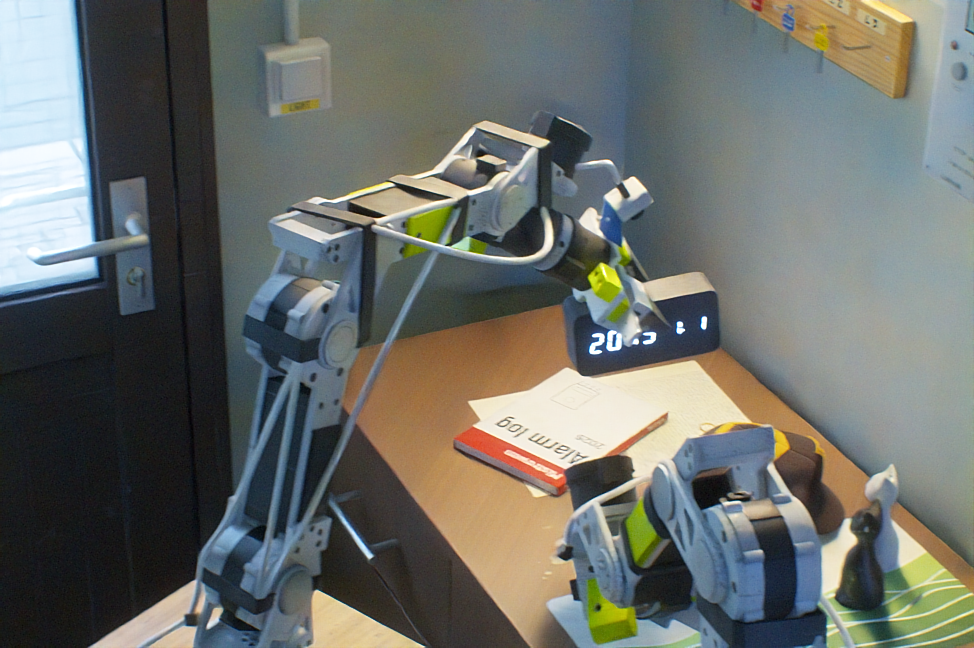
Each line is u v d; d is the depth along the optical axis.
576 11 2.510
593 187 2.648
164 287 2.414
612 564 1.591
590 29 2.532
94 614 2.603
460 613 2.122
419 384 2.369
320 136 2.427
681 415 2.319
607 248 1.918
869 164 2.134
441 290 2.613
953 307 2.048
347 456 2.369
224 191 2.403
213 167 2.368
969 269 2.011
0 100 2.235
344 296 1.639
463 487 2.179
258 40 2.332
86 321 2.388
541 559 2.066
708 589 1.371
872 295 2.178
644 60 2.542
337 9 2.360
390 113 2.457
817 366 2.309
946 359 2.077
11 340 2.355
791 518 1.366
